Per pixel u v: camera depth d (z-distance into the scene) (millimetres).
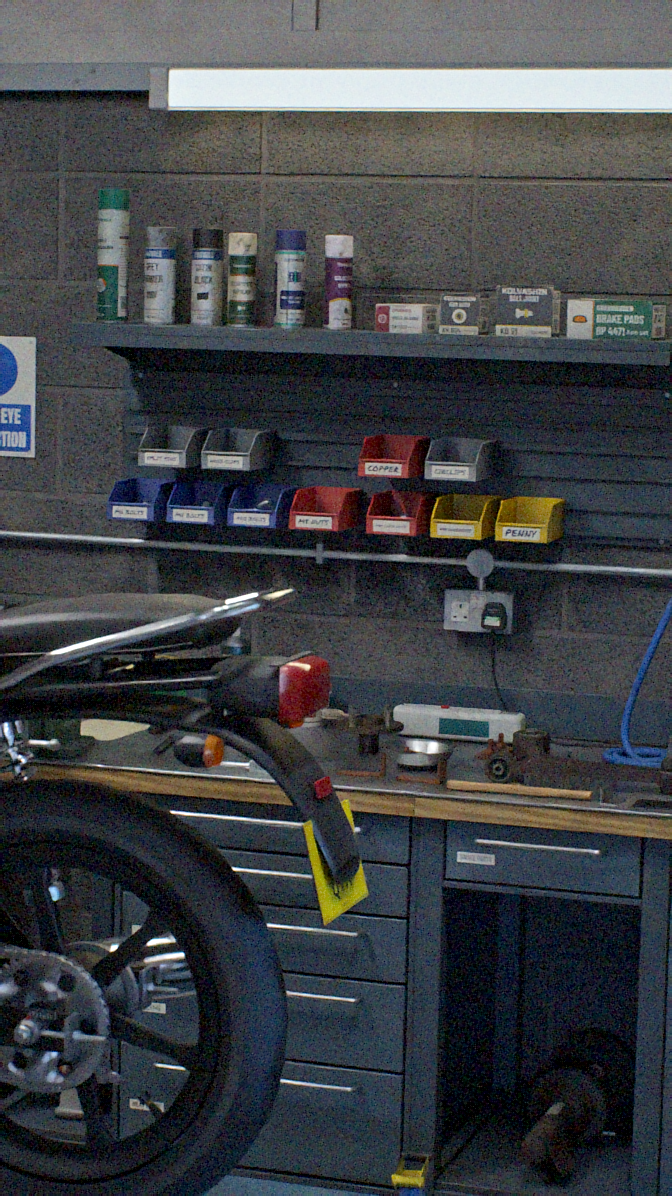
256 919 3324
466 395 5426
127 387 5670
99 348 5693
